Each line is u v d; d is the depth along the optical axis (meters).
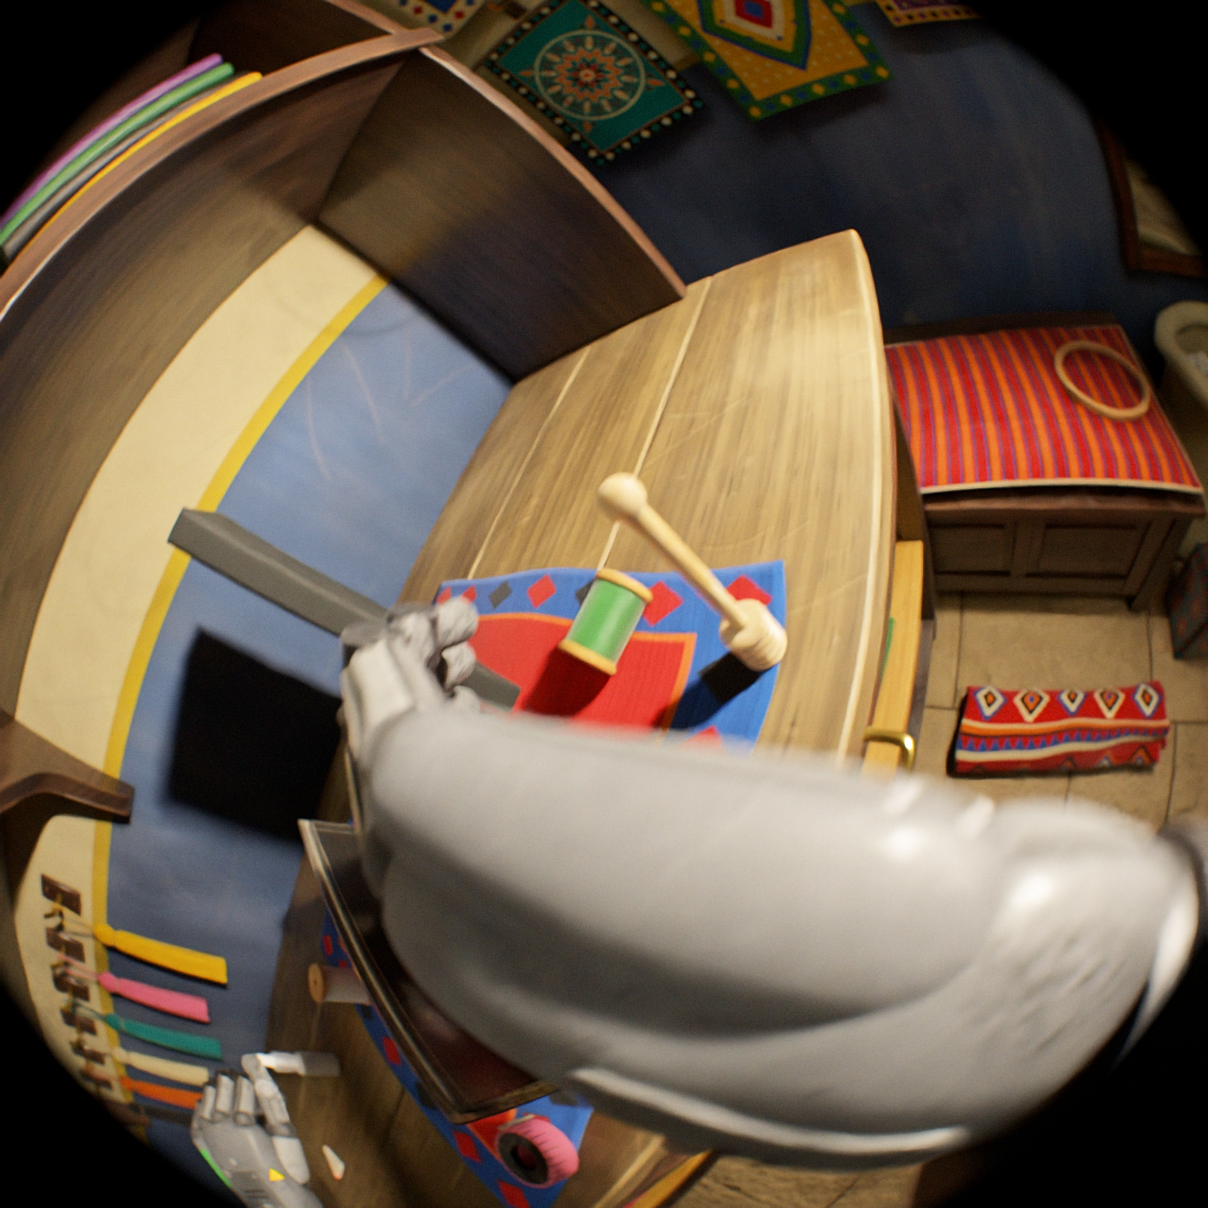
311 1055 0.200
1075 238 0.277
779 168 0.536
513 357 0.563
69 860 0.193
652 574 0.249
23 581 0.163
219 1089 0.092
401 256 0.424
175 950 0.243
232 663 0.378
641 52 0.356
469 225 0.368
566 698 0.249
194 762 0.338
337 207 0.350
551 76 0.431
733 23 0.251
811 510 0.198
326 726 0.452
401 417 0.504
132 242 0.111
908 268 0.602
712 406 0.284
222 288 0.291
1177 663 0.332
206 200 0.150
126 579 0.290
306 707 0.436
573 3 0.263
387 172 0.303
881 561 0.175
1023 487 0.458
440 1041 0.107
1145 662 0.404
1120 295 0.282
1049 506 0.418
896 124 0.332
